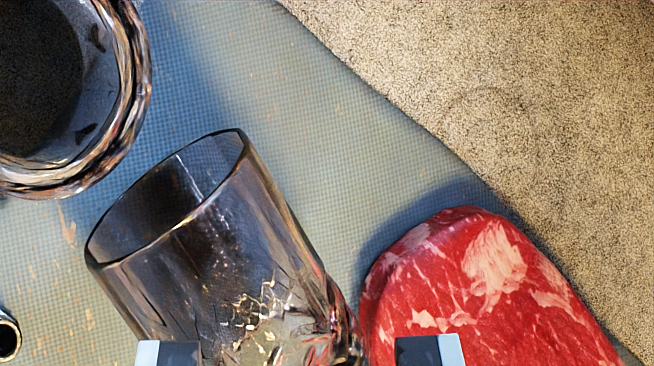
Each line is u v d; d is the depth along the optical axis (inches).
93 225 19.90
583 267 22.56
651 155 22.74
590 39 22.12
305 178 20.80
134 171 19.99
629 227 22.76
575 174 22.31
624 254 22.79
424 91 21.29
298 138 20.69
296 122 20.65
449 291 20.96
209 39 20.10
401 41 21.08
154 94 19.95
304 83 20.61
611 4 22.17
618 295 22.84
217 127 20.30
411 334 20.84
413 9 21.09
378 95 21.00
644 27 22.42
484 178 21.79
